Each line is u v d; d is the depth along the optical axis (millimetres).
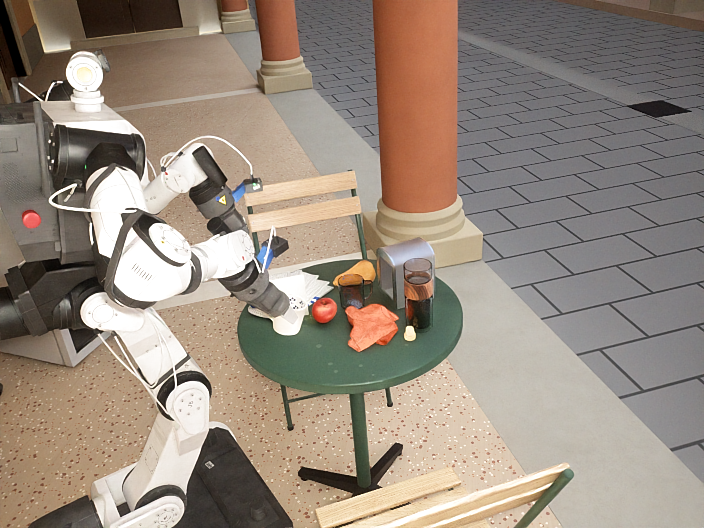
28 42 8806
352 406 1905
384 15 2893
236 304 3223
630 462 2181
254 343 1672
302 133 5523
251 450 2352
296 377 1540
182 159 1496
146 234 1006
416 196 3240
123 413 2576
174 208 4320
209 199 1528
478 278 3276
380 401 2532
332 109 6090
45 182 1242
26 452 2424
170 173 1478
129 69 8320
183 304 3257
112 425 2520
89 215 1095
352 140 5273
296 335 1689
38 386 2764
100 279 1029
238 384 2682
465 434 2347
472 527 1466
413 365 1549
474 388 2558
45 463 2368
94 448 2417
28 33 8922
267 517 1828
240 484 1966
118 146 1169
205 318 3132
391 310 1760
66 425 2538
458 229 3381
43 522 1684
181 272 1050
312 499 2141
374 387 1516
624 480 2118
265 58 6735
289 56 6686
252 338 1692
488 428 2365
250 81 7290
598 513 2015
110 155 1137
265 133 5597
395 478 2193
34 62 8935
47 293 1399
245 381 2696
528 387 2541
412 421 2424
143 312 1523
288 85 6752
